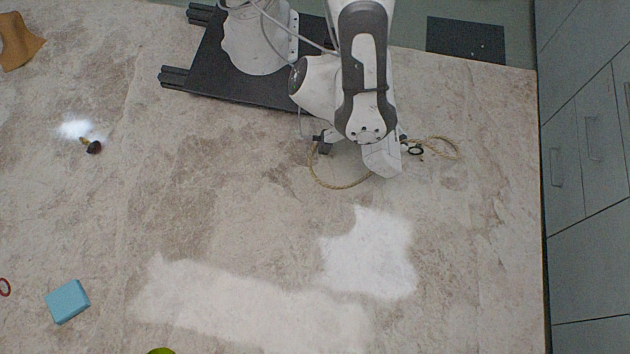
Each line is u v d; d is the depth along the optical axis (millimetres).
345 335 792
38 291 805
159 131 958
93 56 1038
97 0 1114
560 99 1673
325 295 821
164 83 994
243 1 798
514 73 1066
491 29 2148
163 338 778
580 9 1648
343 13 496
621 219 1210
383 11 492
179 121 971
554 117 1694
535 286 844
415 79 1047
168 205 885
